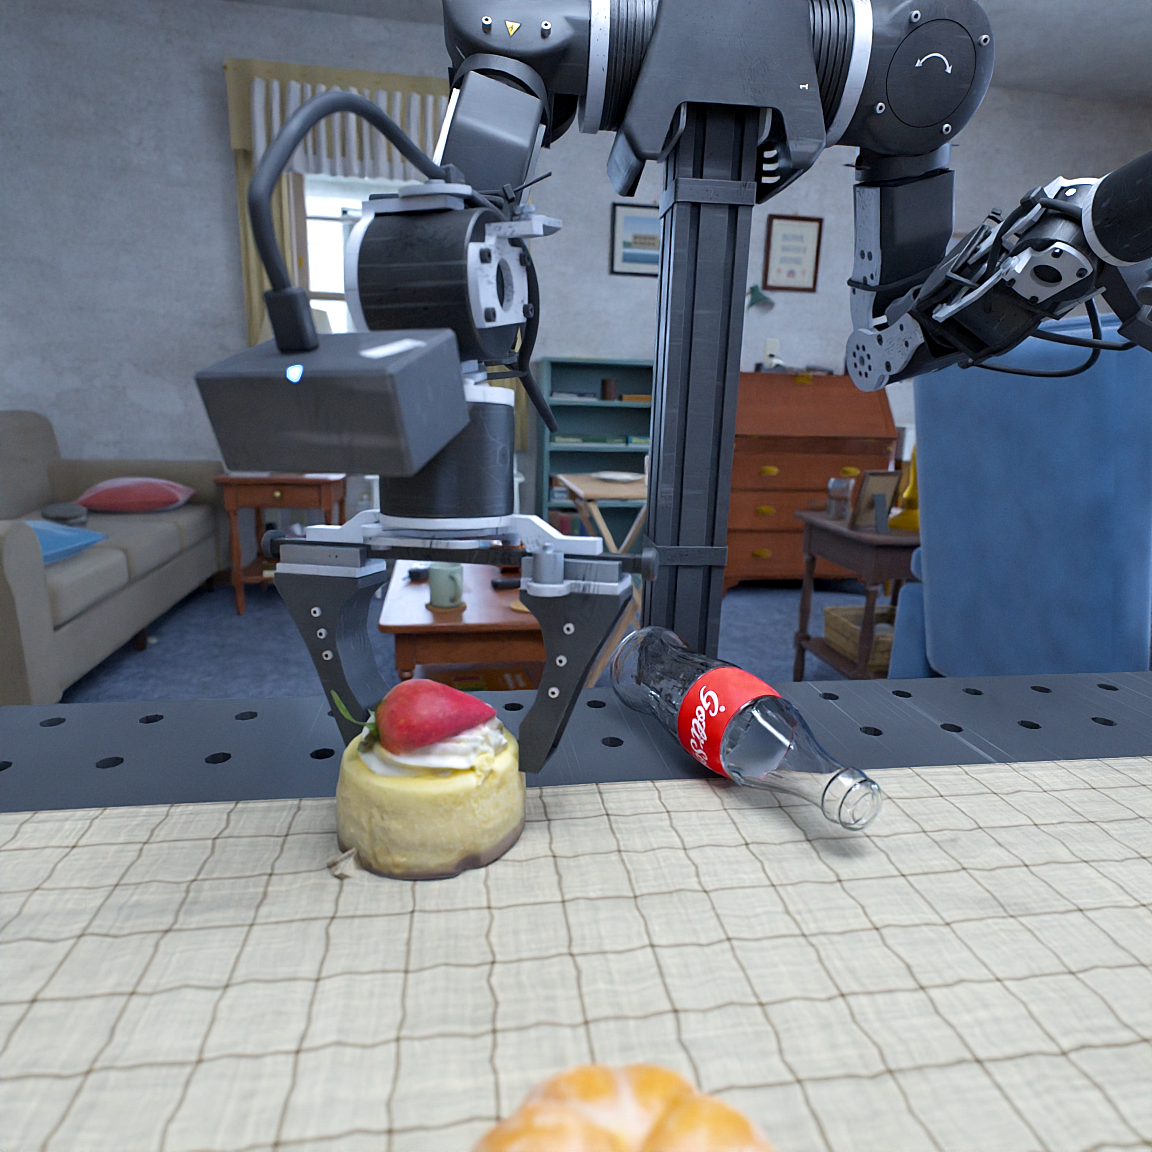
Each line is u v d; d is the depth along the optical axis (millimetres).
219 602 3242
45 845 300
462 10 514
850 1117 196
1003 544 1363
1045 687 505
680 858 304
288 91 3018
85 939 250
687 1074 207
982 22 543
